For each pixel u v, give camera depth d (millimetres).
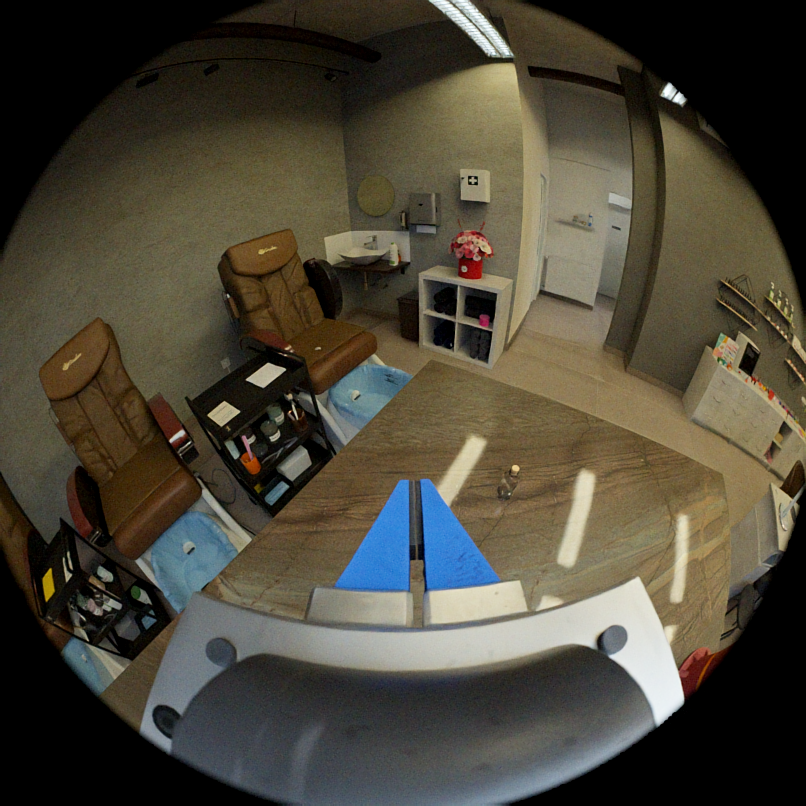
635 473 579
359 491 636
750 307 862
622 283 2232
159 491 907
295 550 520
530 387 2316
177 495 948
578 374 2438
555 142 2389
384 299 3313
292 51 921
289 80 1224
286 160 1852
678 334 1789
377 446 738
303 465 1592
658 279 1689
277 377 1238
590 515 521
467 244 2007
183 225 1438
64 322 845
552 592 406
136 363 1529
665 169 921
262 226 2047
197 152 1154
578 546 470
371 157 2214
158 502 874
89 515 619
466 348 2757
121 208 905
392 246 2559
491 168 1754
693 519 405
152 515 837
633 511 496
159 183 1062
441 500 95
